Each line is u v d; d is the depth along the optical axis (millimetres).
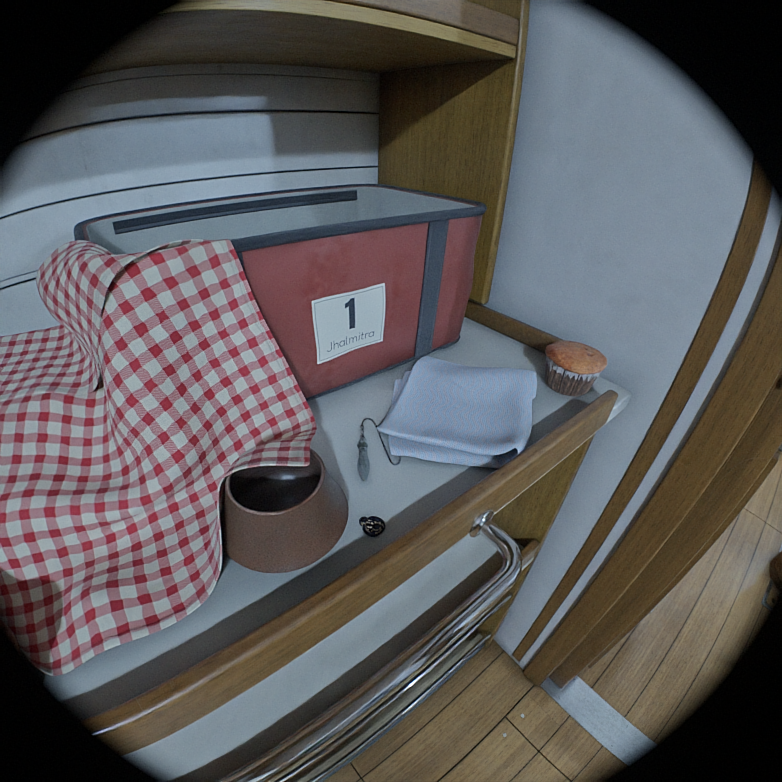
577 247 513
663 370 477
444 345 575
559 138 474
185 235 513
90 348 311
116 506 289
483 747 832
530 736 846
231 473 283
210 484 348
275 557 265
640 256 452
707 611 1078
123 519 298
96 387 348
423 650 250
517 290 617
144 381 292
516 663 999
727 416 420
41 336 391
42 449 300
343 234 373
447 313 540
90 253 278
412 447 392
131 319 281
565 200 501
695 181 371
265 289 354
